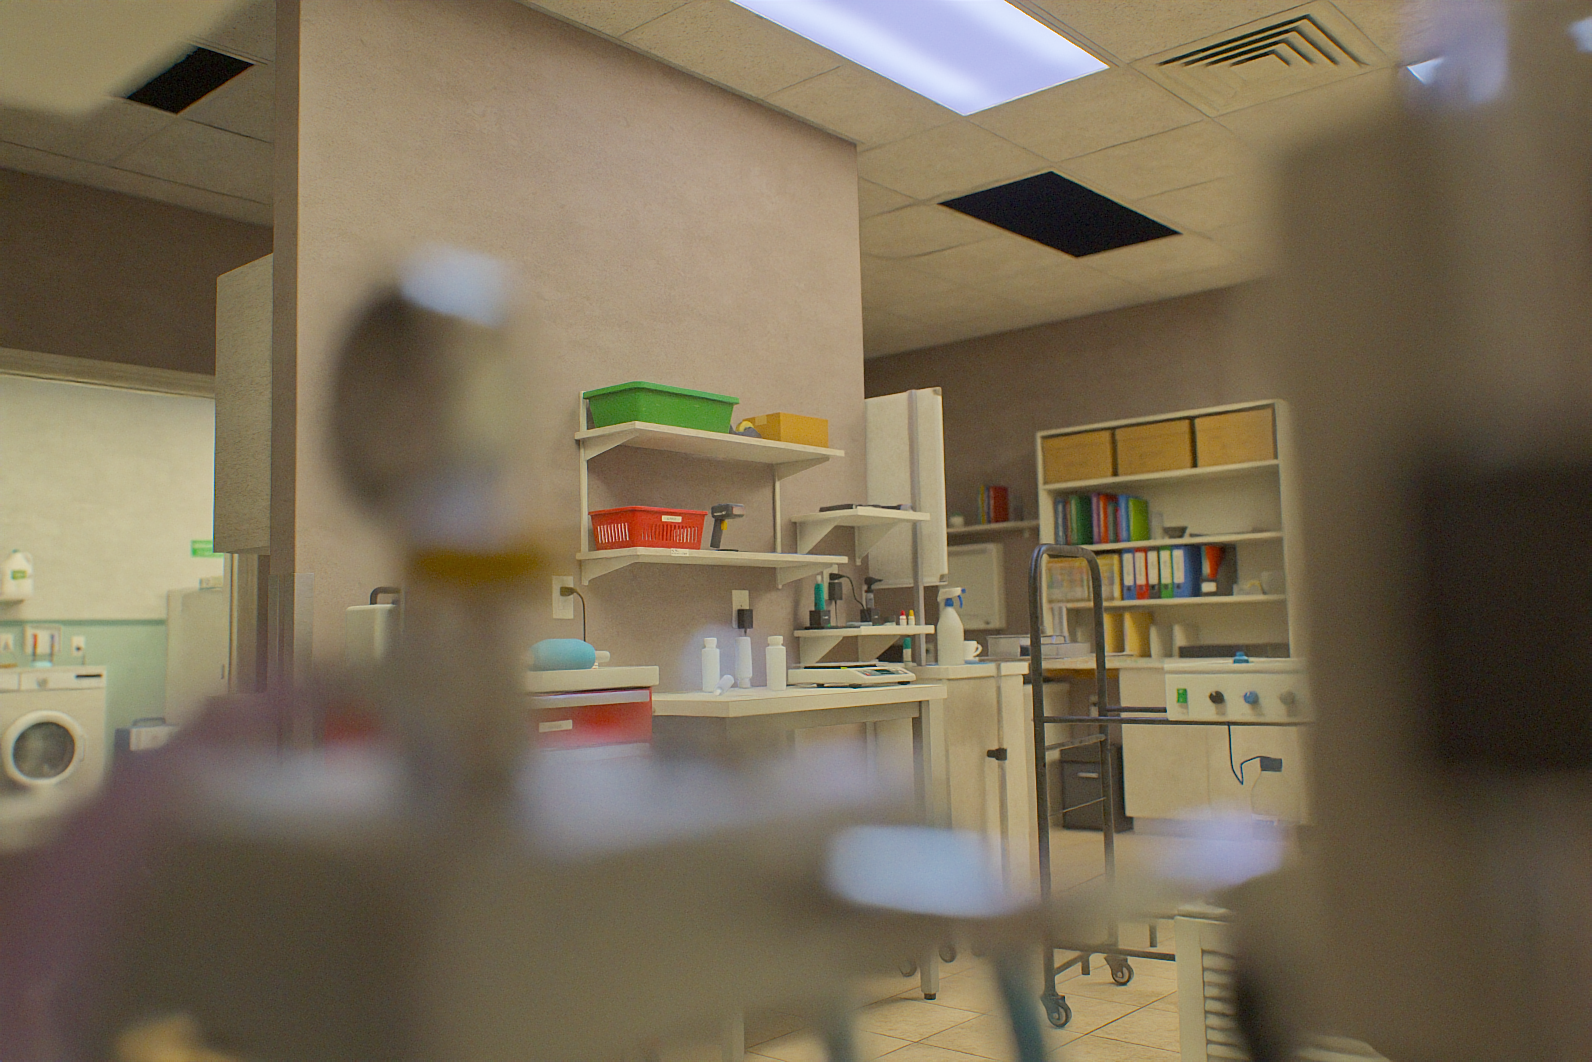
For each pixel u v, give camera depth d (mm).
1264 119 4603
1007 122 4571
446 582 271
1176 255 6241
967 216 5576
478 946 246
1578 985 201
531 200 3603
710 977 289
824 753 4331
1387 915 259
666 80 4029
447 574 271
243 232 5397
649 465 3851
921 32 3878
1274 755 6187
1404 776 209
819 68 4102
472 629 276
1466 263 256
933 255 6144
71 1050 334
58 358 4813
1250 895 338
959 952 283
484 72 3519
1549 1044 204
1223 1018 352
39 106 4234
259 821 284
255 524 3154
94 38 734
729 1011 293
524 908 254
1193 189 5318
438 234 3370
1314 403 274
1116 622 6920
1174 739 6516
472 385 326
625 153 3878
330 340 370
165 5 699
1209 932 2432
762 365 4254
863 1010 3662
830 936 308
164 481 8858
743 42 3909
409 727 270
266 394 3152
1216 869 322
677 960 283
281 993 272
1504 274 213
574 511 3629
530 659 280
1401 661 182
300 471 3038
